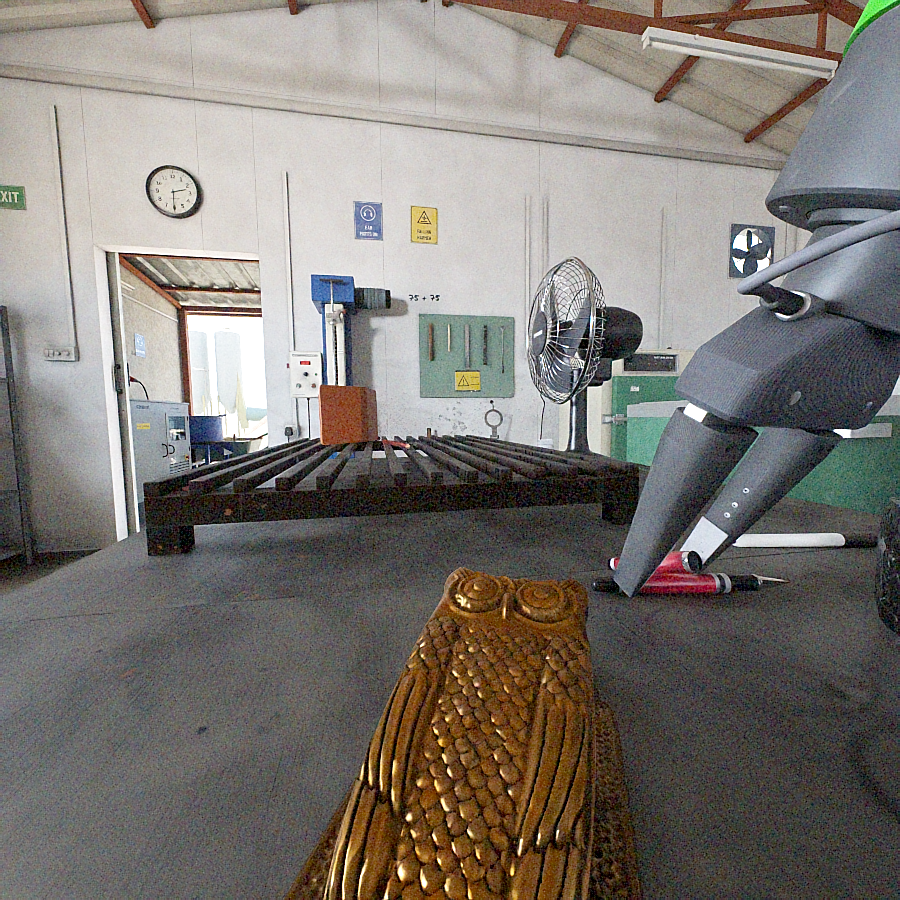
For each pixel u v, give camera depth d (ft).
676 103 10.423
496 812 0.267
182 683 0.536
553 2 6.497
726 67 9.290
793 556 0.984
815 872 0.307
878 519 1.315
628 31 6.901
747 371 0.469
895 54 0.396
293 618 0.707
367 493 1.131
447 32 9.276
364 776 0.297
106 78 8.073
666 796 0.369
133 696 0.512
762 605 0.735
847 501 2.609
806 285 0.516
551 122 9.883
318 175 9.019
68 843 0.334
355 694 0.511
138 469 11.168
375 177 9.242
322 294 8.040
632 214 10.462
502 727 0.320
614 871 0.295
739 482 0.735
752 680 0.529
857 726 0.449
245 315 20.083
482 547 1.079
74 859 0.322
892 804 0.359
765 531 1.196
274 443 9.301
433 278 9.663
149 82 8.212
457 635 0.429
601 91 10.051
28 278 8.183
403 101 9.221
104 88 8.132
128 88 8.154
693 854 0.320
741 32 8.516
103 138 8.227
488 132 9.531
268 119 8.748
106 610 0.745
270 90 8.710
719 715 0.468
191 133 8.504
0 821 0.353
